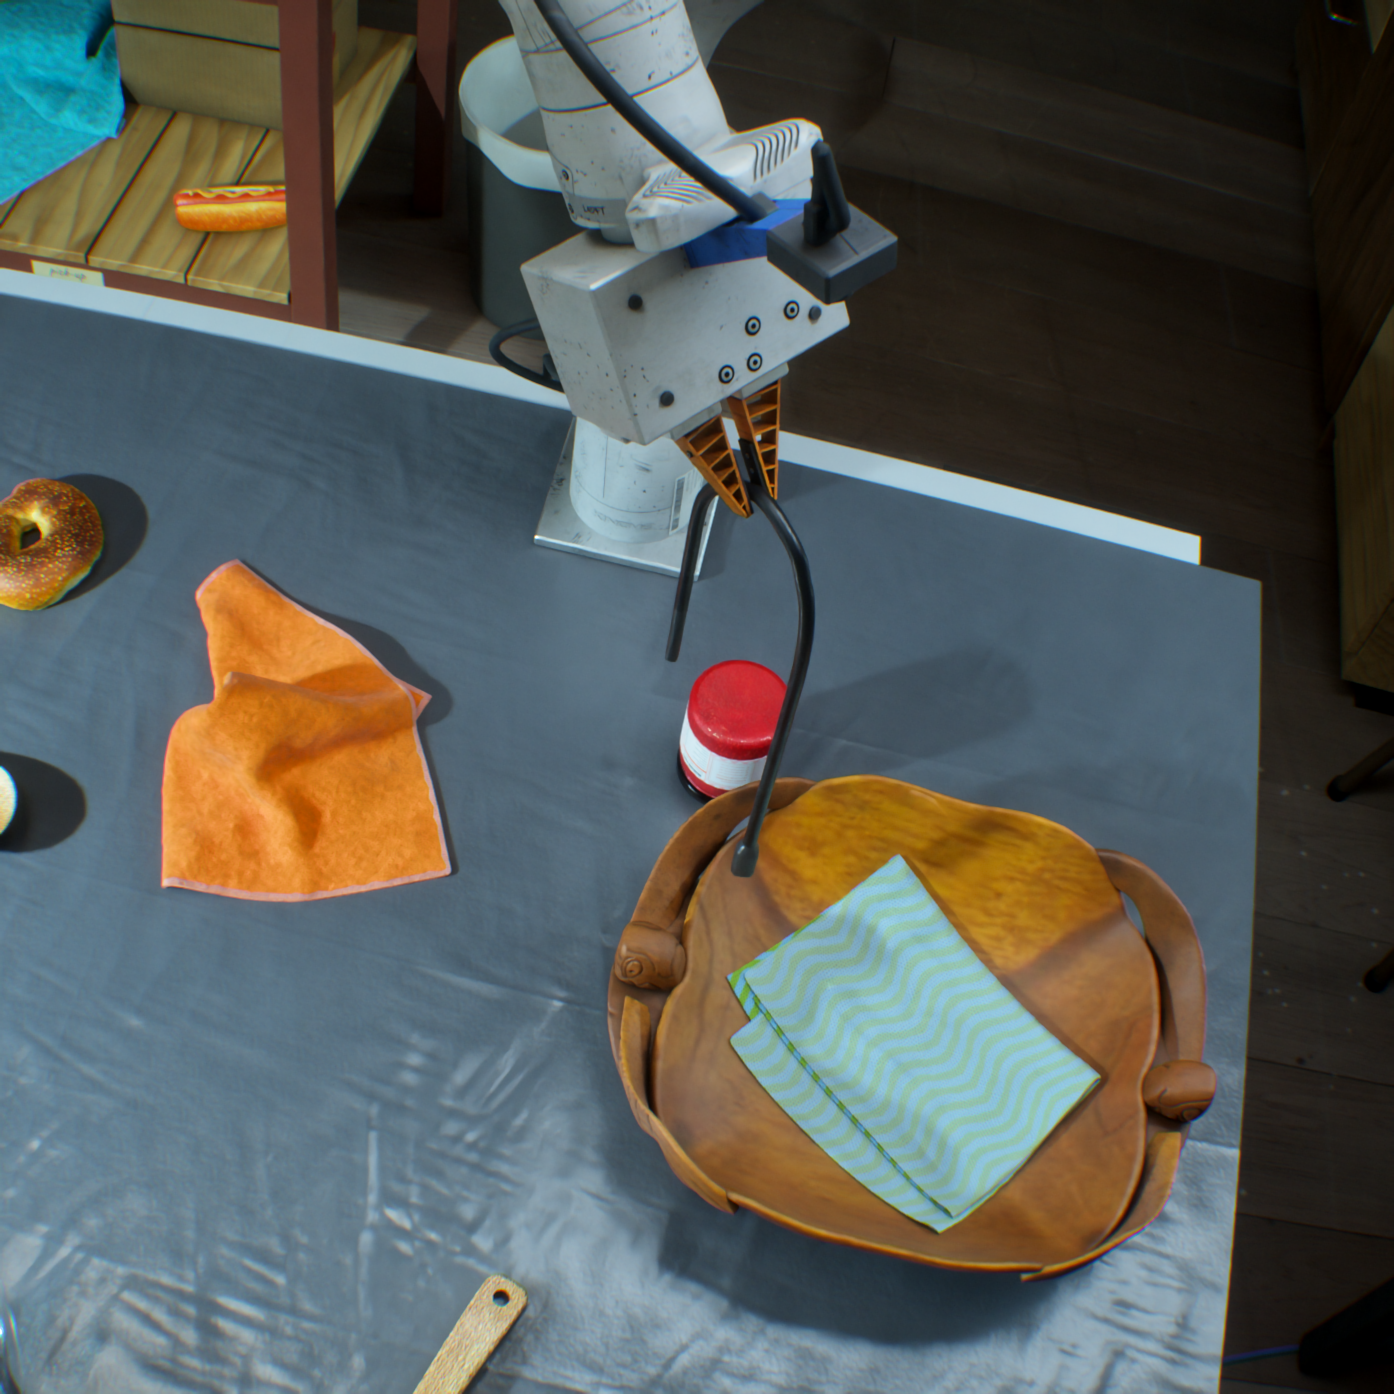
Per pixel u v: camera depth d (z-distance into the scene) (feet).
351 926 3.583
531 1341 3.175
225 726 3.586
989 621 4.198
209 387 4.299
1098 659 4.179
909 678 4.081
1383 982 6.723
